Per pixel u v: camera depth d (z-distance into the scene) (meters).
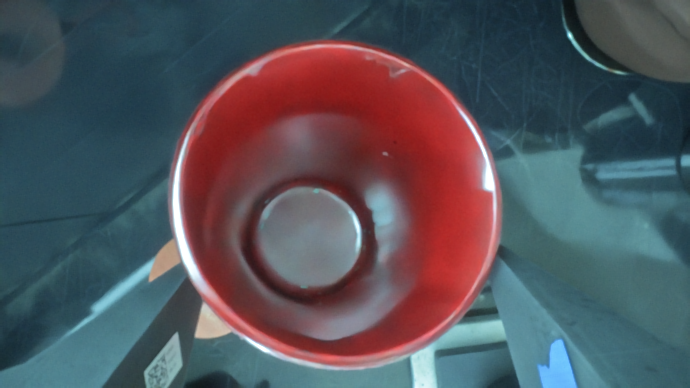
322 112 0.119
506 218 0.358
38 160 0.197
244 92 0.093
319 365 0.078
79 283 0.349
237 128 0.100
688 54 0.237
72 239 0.333
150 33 0.171
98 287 0.349
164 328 0.077
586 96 0.354
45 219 0.262
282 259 0.174
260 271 0.167
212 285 0.077
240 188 0.124
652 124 0.357
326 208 0.184
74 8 0.133
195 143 0.084
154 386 0.072
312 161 0.159
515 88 0.351
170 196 0.079
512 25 0.348
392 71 0.101
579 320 0.069
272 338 0.077
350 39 0.345
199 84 0.245
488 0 0.347
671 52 0.243
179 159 0.081
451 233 0.106
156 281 0.087
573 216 0.359
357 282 0.164
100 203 0.305
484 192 0.097
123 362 0.063
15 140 0.171
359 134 0.129
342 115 0.121
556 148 0.356
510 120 0.353
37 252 0.304
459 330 0.345
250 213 0.161
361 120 0.122
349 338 0.088
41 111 0.167
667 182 0.360
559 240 0.360
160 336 0.076
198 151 0.086
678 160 0.360
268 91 0.099
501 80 0.351
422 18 0.346
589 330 0.066
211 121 0.088
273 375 0.359
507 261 0.090
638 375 0.056
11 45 0.129
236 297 0.083
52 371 0.061
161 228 0.348
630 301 0.365
